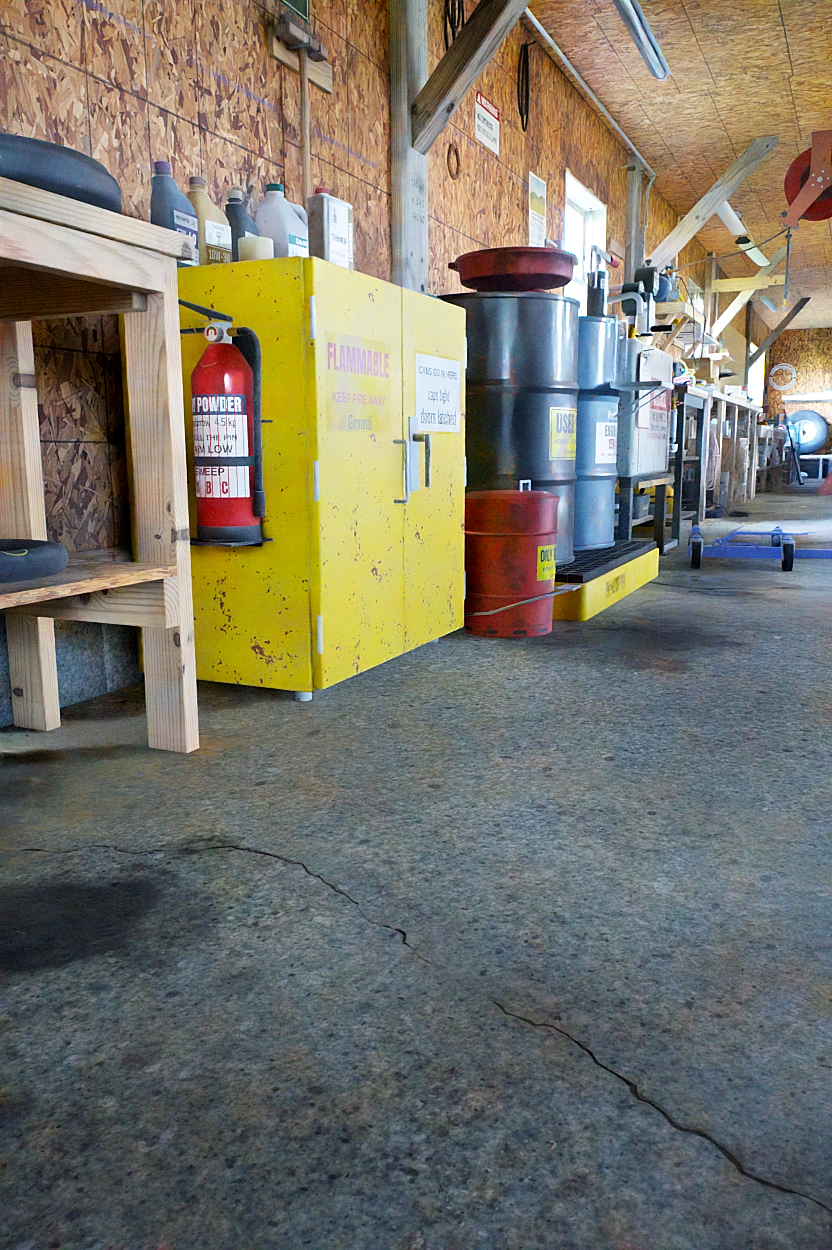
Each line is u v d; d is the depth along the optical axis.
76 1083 0.830
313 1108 0.798
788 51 4.938
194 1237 0.668
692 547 4.287
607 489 3.771
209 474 1.885
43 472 2.103
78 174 1.417
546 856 1.288
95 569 1.608
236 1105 0.802
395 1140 0.760
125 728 1.889
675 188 7.541
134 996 0.962
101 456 2.260
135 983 0.986
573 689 2.179
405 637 2.377
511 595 2.747
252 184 2.723
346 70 3.147
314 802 1.489
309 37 2.754
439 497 2.507
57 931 1.093
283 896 1.176
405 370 2.270
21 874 1.240
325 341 1.928
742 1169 0.730
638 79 5.305
